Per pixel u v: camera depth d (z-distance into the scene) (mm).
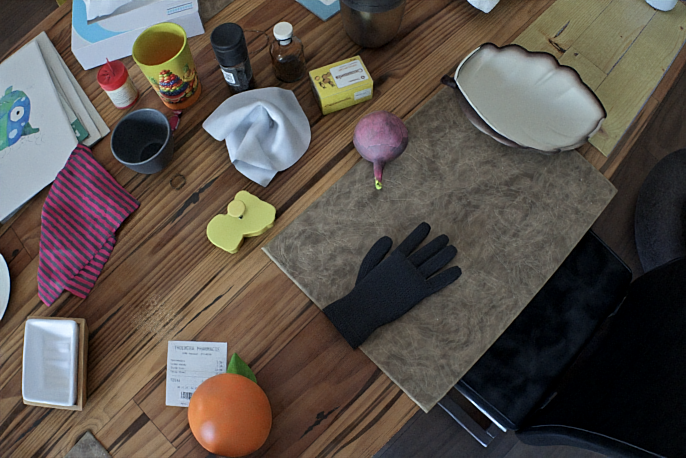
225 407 557
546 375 932
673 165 1393
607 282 987
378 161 714
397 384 662
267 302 703
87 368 675
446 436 1341
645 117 785
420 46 833
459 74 789
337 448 638
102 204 741
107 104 815
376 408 654
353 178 756
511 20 852
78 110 804
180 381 669
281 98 784
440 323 686
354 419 650
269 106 720
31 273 723
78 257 715
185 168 771
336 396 660
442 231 727
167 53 769
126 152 748
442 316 689
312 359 677
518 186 747
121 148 736
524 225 727
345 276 710
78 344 652
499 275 705
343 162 766
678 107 1664
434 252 702
